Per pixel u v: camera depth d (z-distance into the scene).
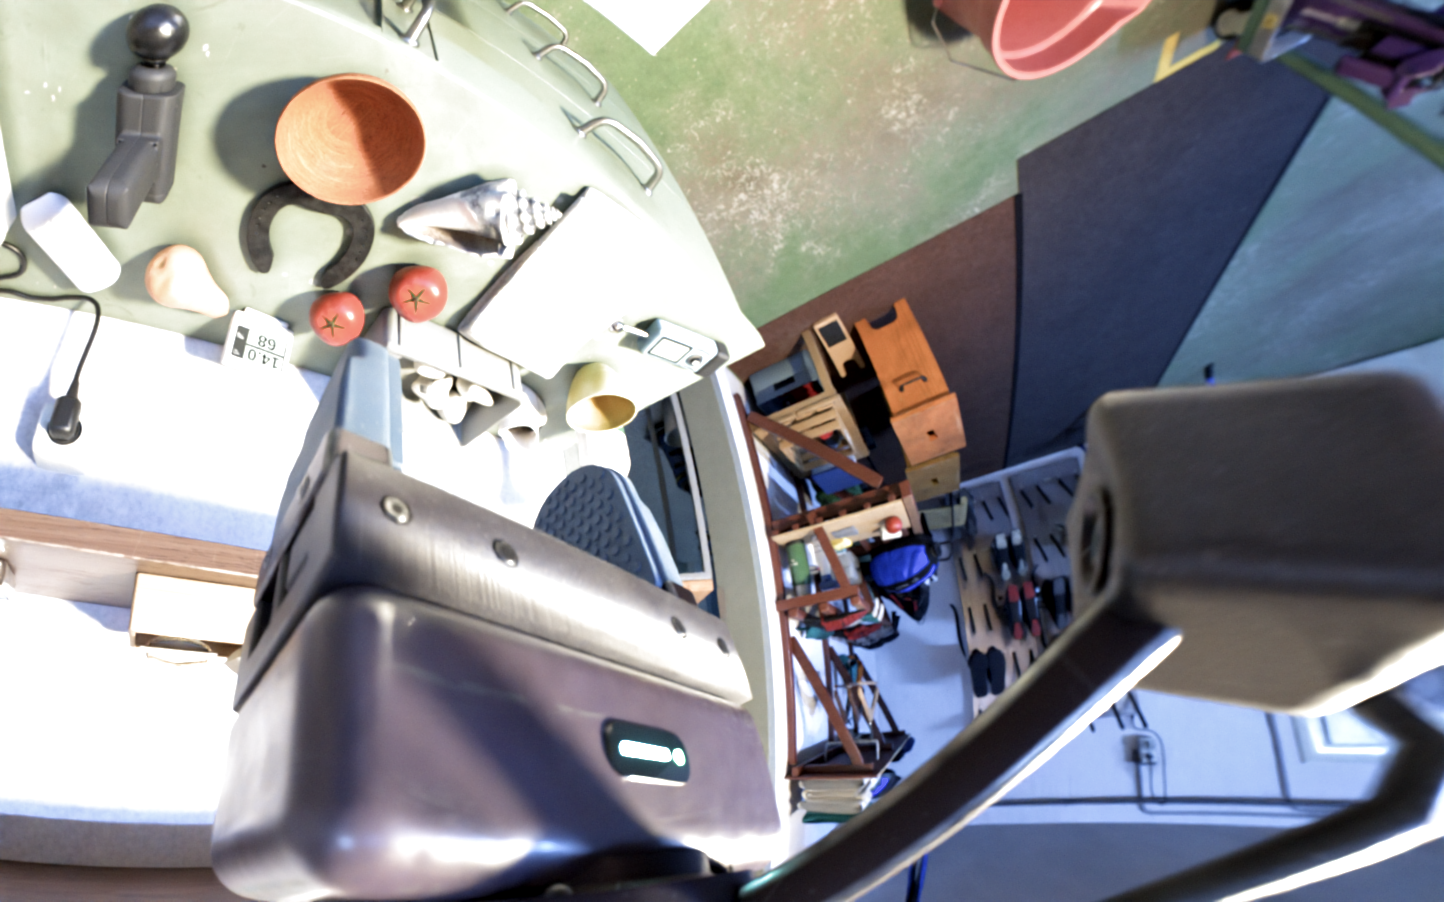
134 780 0.488
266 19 0.234
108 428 0.546
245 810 0.057
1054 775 1.168
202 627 0.373
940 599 2.101
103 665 0.498
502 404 0.656
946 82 0.363
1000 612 1.583
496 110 0.304
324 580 0.060
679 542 3.716
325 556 0.058
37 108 0.276
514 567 0.069
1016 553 1.449
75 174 0.355
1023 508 1.510
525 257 0.451
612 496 0.124
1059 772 1.143
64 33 0.216
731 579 1.406
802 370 1.444
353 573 0.058
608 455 0.670
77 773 0.462
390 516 0.063
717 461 1.482
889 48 0.376
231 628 0.382
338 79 0.254
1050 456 1.330
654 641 0.076
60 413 0.456
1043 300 0.661
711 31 0.538
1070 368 0.805
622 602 0.077
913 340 0.997
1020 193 0.453
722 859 0.057
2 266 0.451
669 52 0.624
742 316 0.482
